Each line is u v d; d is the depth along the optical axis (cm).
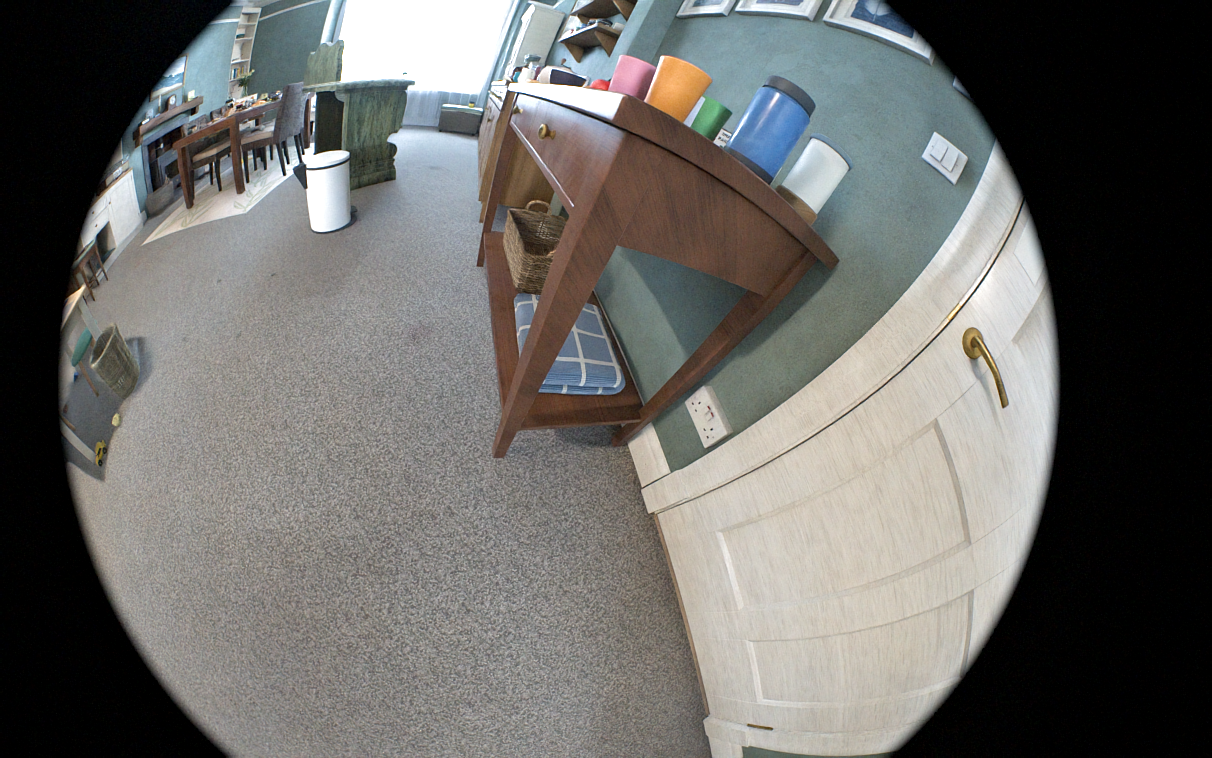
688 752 37.1
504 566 68.8
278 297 87.7
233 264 85.1
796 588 42.6
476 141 315.1
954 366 17.3
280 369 73.8
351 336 92.0
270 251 98.8
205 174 114.3
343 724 24.2
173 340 52.2
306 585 45.3
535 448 92.9
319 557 51.4
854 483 36.3
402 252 127.6
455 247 142.6
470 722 38.3
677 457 84.2
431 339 103.7
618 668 57.6
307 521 55.1
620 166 24.4
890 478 29.0
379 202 151.2
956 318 16.1
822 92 25.7
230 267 83.5
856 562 31.3
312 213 106.9
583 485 90.6
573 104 24.8
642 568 79.1
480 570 66.1
